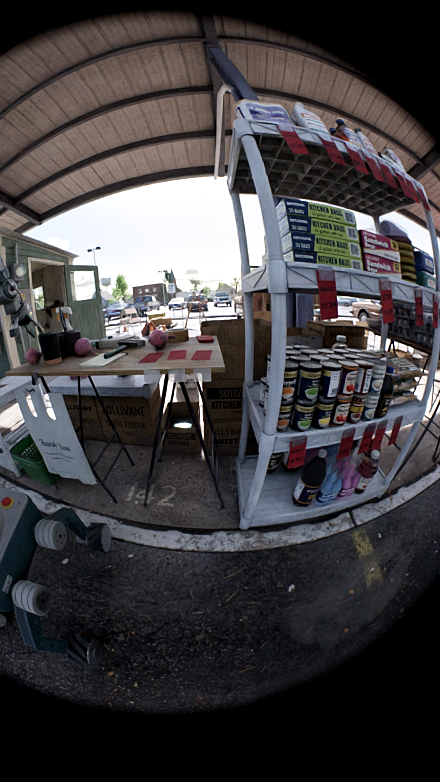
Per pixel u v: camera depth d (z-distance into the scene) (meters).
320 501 0.555
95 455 1.248
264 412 0.605
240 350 0.943
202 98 1.290
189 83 0.972
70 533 0.666
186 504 0.838
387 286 0.289
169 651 0.168
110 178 3.492
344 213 0.281
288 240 0.368
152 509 0.826
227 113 1.571
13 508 0.360
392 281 0.279
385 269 0.291
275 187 0.528
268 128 0.232
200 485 0.947
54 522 0.397
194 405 1.474
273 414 0.473
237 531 0.644
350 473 0.516
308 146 0.254
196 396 1.983
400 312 0.567
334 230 0.310
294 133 0.214
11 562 0.229
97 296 4.338
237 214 0.630
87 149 2.396
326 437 0.456
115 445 1.351
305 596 0.253
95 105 1.309
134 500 0.886
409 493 0.350
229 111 1.520
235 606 0.317
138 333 6.963
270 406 0.474
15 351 2.538
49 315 4.188
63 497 0.882
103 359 0.664
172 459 1.174
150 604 0.366
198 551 0.588
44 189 3.271
